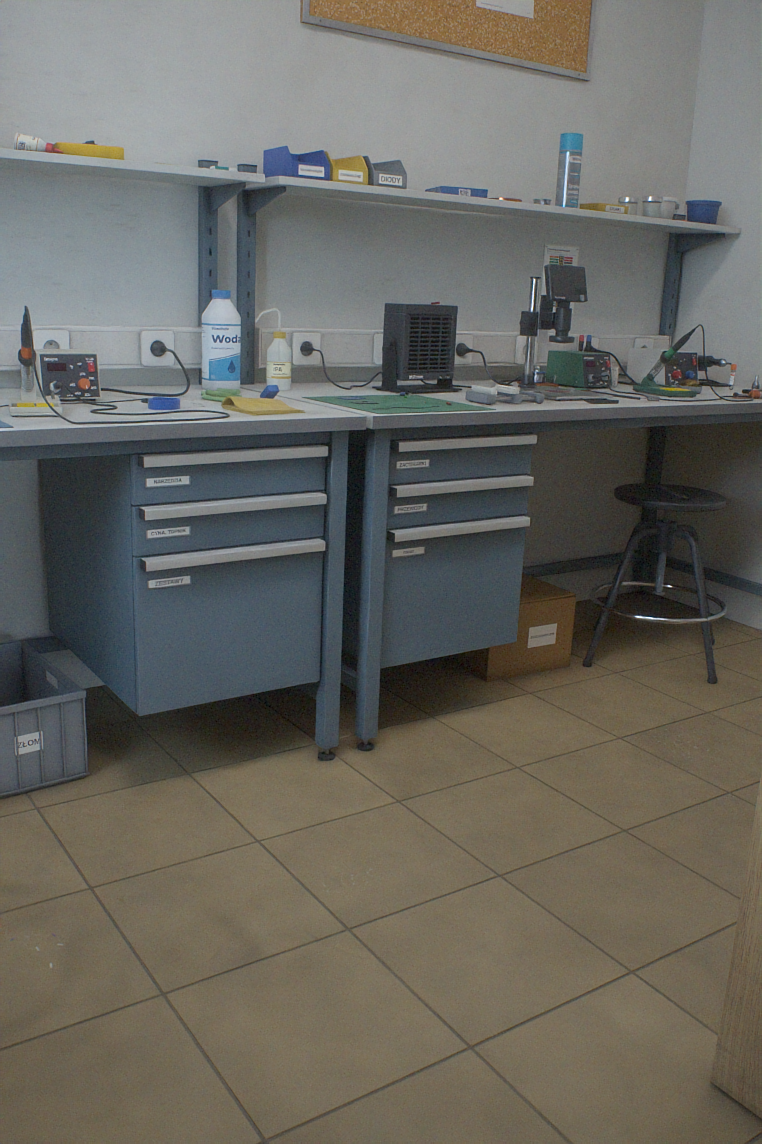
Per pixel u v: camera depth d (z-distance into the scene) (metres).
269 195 2.471
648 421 2.649
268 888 1.826
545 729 2.551
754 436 3.339
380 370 2.946
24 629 2.553
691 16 3.265
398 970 1.618
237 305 2.642
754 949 1.308
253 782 2.215
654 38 3.202
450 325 2.685
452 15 2.773
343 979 1.591
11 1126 1.279
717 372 3.430
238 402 2.126
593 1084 1.394
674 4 3.213
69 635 2.397
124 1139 1.269
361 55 2.668
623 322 3.431
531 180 3.074
